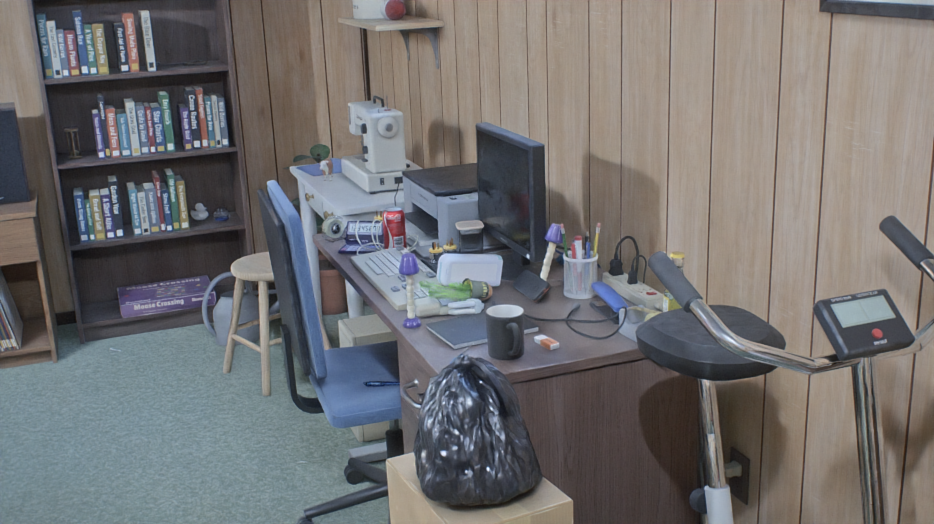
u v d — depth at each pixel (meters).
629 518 2.290
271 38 4.670
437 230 2.914
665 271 1.495
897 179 1.759
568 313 2.386
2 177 4.118
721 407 2.379
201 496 3.146
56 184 4.223
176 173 4.646
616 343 2.199
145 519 3.029
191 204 4.705
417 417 2.357
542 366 2.097
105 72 4.214
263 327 3.817
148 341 4.426
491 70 3.419
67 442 3.530
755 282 2.187
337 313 4.664
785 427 2.156
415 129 4.296
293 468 3.295
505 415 1.752
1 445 3.526
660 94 2.443
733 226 2.235
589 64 2.765
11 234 4.023
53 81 4.124
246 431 3.562
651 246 2.582
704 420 1.849
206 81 4.589
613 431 2.212
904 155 1.736
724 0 2.154
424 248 2.897
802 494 2.136
